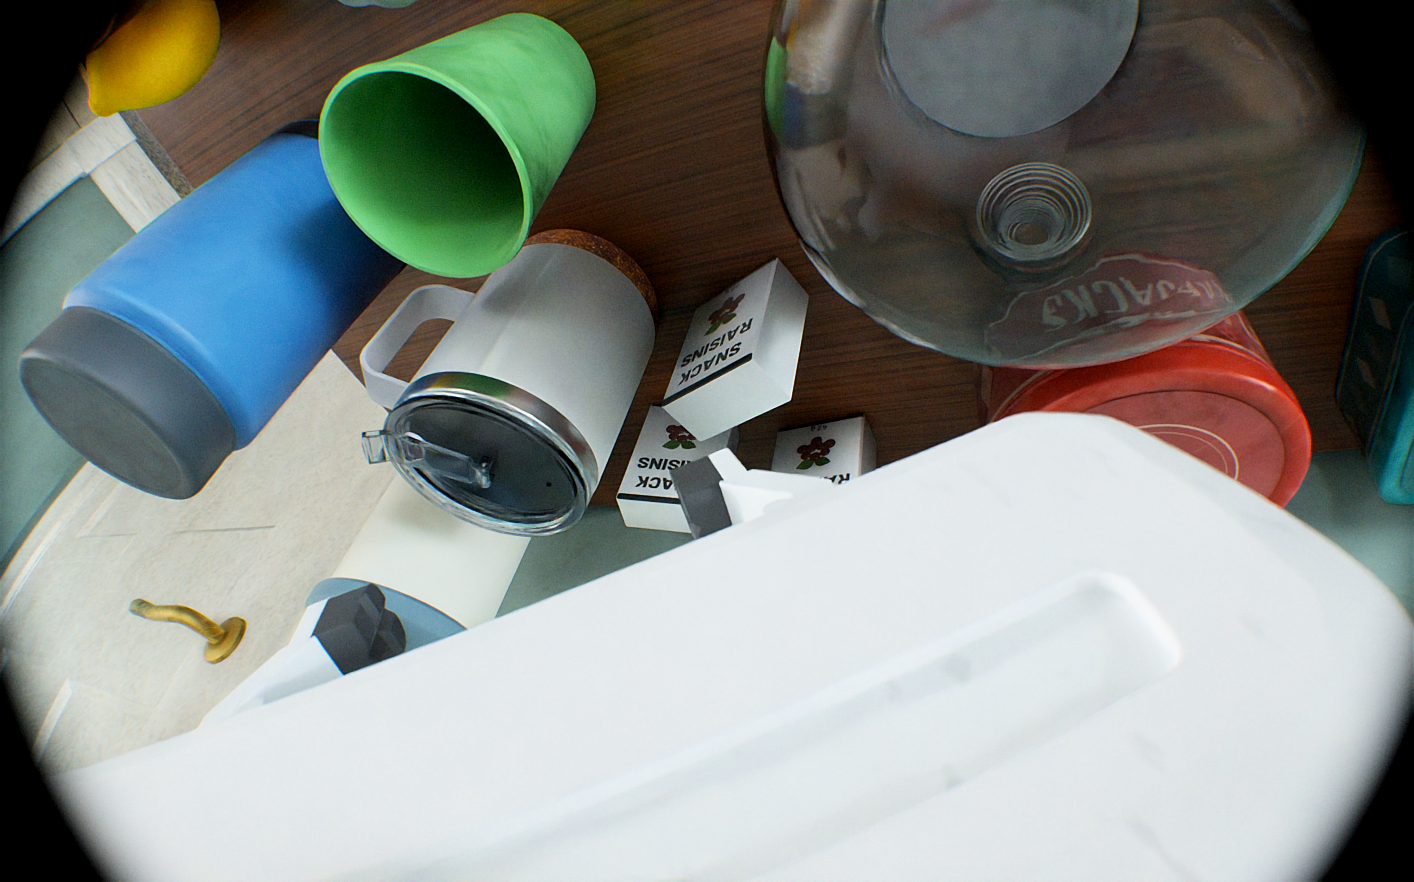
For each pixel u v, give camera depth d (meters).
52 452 1.168
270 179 0.247
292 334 0.243
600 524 0.505
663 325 0.340
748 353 0.251
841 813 0.056
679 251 0.304
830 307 0.311
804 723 0.066
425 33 0.246
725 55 0.235
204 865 0.063
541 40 0.219
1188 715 0.050
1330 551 0.060
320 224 0.255
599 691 0.074
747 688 0.069
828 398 0.355
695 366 0.279
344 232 0.265
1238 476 0.236
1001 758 0.056
